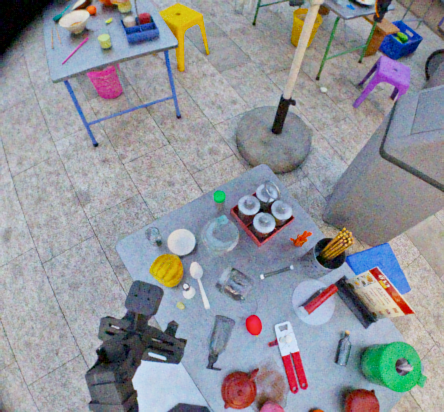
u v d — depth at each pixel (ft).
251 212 2.683
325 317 2.677
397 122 3.169
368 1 5.216
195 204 2.937
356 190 3.920
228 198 3.016
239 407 2.141
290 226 2.995
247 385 2.186
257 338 2.531
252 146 5.003
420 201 3.490
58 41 3.633
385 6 4.650
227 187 3.065
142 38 3.782
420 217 3.736
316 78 6.402
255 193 2.963
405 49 7.173
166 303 2.534
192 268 2.668
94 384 1.047
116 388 1.035
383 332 2.706
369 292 2.464
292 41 6.810
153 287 1.327
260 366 2.446
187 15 5.297
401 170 3.231
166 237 2.762
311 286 2.772
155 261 2.404
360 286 2.535
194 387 2.582
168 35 3.907
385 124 3.602
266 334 2.554
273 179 3.185
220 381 2.357
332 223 4.939
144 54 3.749
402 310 2.194
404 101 3.328
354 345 2.623
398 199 3.663
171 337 1.424
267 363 2.463
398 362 2.359
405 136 2.941
